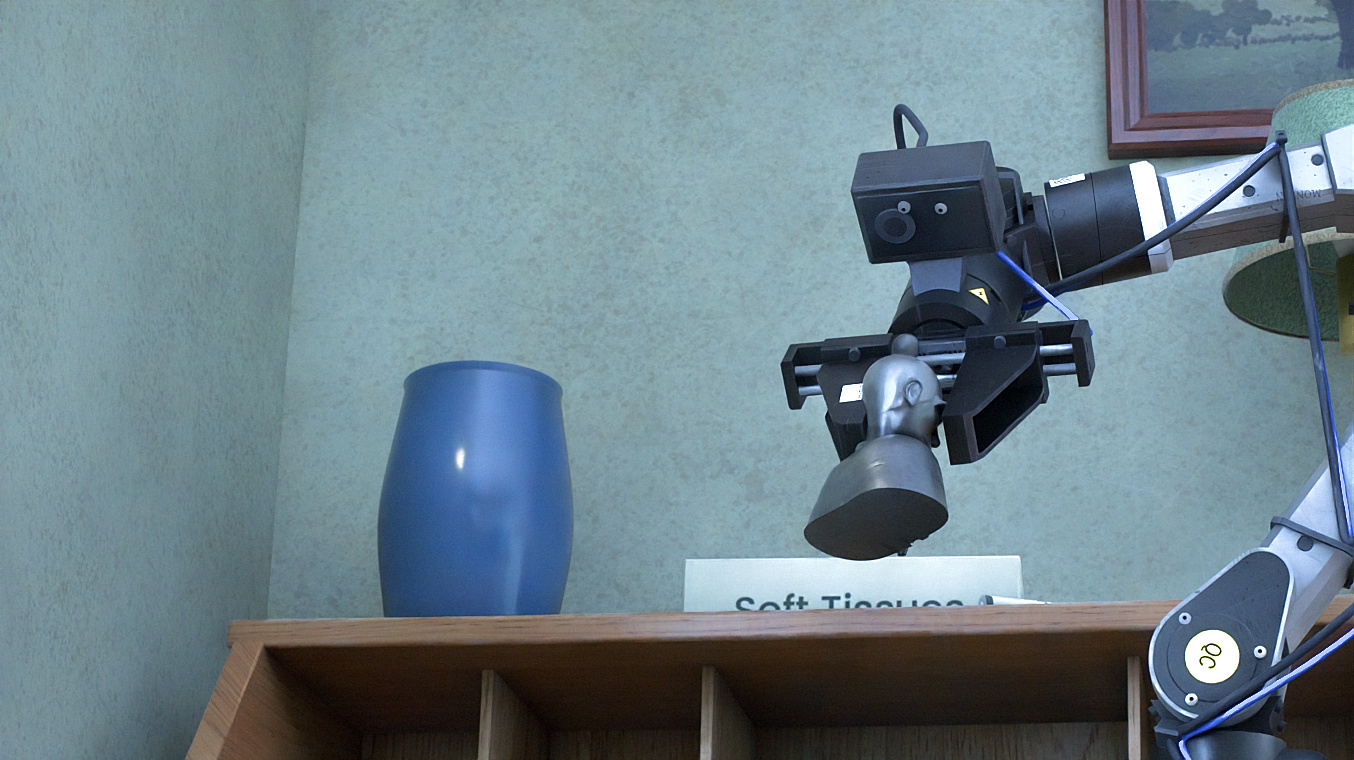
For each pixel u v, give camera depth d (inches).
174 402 84.18
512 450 83.16
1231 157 90.55
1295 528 58.57
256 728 78.85
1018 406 56.94
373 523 91.84
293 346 94.36
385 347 93.74
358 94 96.95
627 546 90.04
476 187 95.01
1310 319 59.79
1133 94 91.12
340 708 85.56
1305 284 60.07
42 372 74.89
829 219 92.36
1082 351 57.17
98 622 77.96
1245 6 91.77
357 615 90.93
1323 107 81.91
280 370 93.57
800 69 94.26
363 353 93.82
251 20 91.82
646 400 91.50
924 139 60.44
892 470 53.35
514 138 95.34
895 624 76.66
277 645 79.69
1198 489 87.29
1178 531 86.98
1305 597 58.24
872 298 91.22
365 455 92.65
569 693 83.02
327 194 95.94
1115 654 77.59
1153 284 89.67
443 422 83.49
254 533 90.57
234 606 88.53
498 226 94.41
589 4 96.45
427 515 82.45
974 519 88.29
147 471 81.91
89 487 77.71
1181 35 91.84
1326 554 58.36
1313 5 91.35
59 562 75.53
